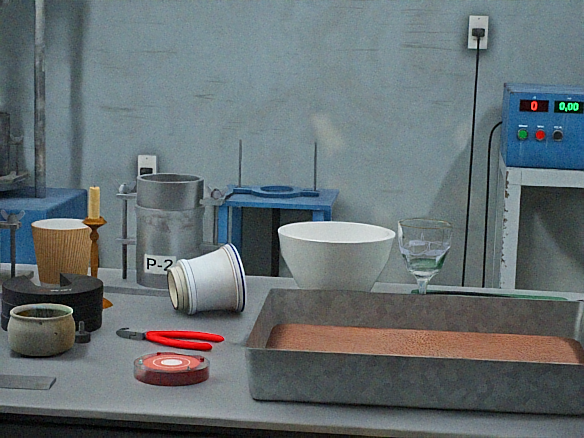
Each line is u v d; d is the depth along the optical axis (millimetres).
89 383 1701
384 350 1830
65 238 2161
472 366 1613
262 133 4038
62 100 4088
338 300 1956
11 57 4082
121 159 4099
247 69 4010
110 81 4061
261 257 4104
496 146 3969
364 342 1867
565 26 3889
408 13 3931
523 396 1619
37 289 1931
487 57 3928
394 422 1582
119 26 4030
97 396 1648
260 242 4096
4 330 1946
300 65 3991
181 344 1873
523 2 3890
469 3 3907
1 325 1961
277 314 1963
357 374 1627
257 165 4057
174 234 2177
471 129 3968
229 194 3747
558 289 4022
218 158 4066
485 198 3999
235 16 3987
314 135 4022
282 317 1963
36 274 2330
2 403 1611
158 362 1740
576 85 3809
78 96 4080
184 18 4004
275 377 1637
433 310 1947
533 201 3985
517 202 3491
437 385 1624
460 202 4009
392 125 3992
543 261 4012
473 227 4018
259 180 4064
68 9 4038
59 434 1640
